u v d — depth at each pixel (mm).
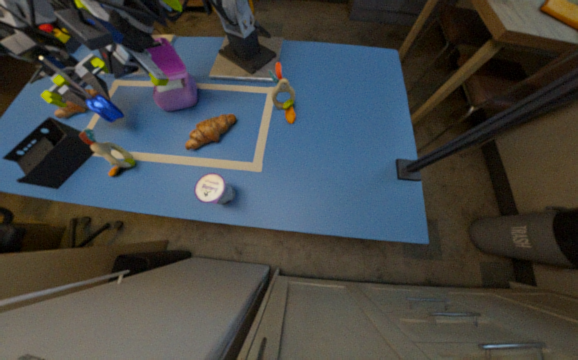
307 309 490
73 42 492
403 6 1491
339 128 393
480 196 1053
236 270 737
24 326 236
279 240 970
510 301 600
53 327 250
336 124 396
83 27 181
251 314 537
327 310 493
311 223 322
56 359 196
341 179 351
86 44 190
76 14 170
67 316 284
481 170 1115
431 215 1015
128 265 685
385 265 924
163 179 351
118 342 251
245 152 372
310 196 339
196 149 375
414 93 1341
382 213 328
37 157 321
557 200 747
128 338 264
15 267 378
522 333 373
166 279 544
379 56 478
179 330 307
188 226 994
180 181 350
